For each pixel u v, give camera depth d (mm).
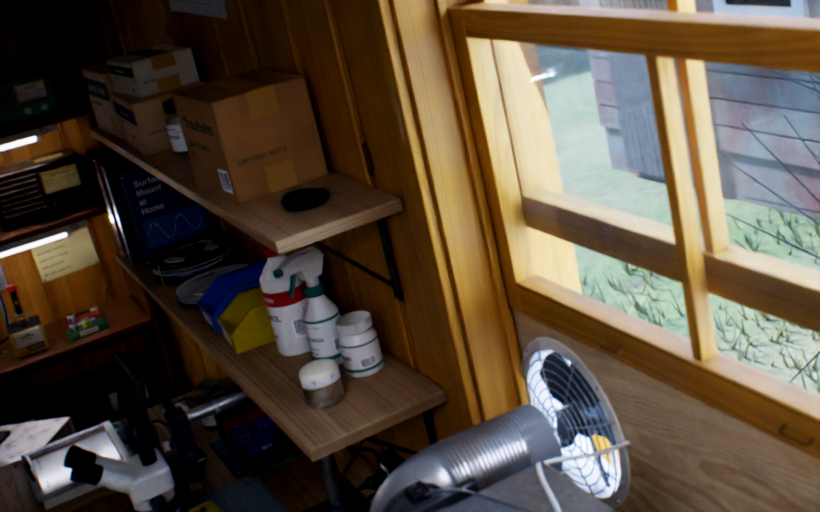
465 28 1460
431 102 1505
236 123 1740
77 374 4011
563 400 1603
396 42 1476
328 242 2012
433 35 1492
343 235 1937
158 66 2277
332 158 1851
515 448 1470
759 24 989
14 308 3863
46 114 3595
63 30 3493
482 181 1553
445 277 1570
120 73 2320
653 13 1145
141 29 2786
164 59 2283
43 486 2469
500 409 1641
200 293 2295
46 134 3833
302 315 1939
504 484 1329
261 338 2025
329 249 1691
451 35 1493
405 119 1501
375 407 1712
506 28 1369
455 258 1562
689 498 1359
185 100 1819
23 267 3858
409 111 1501
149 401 3851
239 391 2040
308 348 1954
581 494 1280
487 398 1626
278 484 2368
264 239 1587
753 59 1005
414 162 1518
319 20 1705
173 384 3836
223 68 2250
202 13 2253
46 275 3900
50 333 3806
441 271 1565
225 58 2220
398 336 1844
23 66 3726
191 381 3813
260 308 2014
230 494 2357
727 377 1198
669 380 1299
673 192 1186
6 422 3620
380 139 1643
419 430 1902
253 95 1749
